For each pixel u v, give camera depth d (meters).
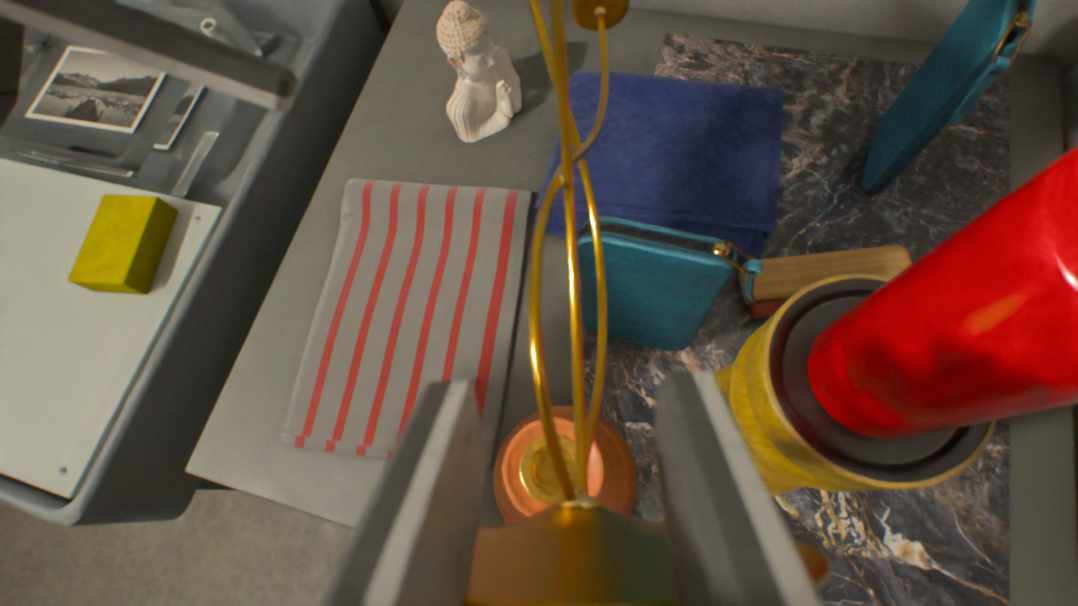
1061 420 0.424
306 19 0.759
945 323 0.154
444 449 0.075
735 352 0.469
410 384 0.488
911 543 0.405
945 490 0.414
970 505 0.409
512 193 0.538
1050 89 0.525
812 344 0.254
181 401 0.546
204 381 0.570
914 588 0.395
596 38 0.611
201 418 0.578
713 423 0.075
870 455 0.239
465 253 0.526
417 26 0.649
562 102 0.133
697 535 0.060
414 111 0.604
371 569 0.057
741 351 0.309
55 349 0.539
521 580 0.087
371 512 0.065
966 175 0.502
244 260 0.587
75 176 0.616
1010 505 0.408
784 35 0.583
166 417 0.532
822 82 0.555
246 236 0.582
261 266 0.615
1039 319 0.126
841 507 0.418
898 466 0.234
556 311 0.502
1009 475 0.414
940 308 0.155
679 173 0.521
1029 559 0.394
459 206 0.532
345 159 0.591
